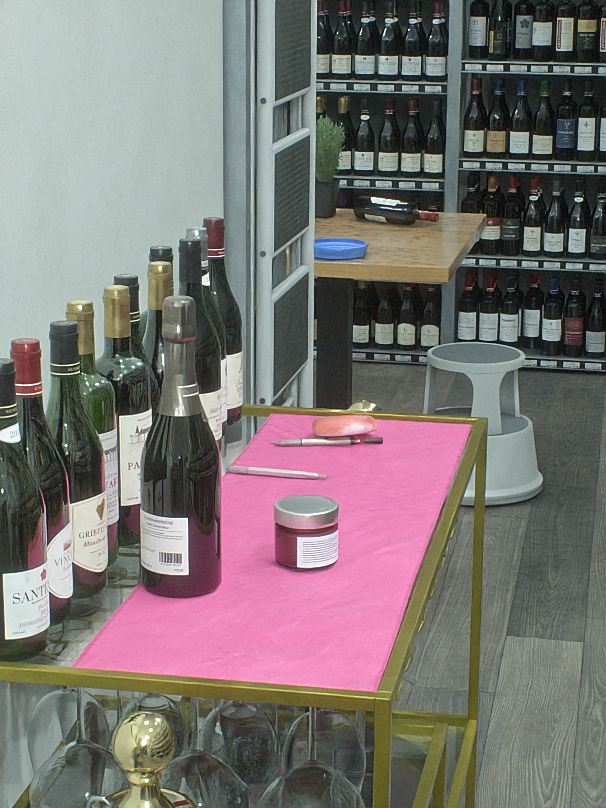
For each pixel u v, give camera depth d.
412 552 2.133
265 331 3.675
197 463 1.948
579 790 3.758
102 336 2.740
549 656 4.438
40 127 2.423
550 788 3.766
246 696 1.745
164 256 2.351
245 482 2.391
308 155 3.956
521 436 5.591
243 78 3.374
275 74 3.594
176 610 1.950
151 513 1.967
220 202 3.398
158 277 2.263
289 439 2.589
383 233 5.777
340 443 2.559
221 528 2.002
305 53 3.856
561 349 7.328
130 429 2.114
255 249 3.817
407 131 7.116
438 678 4.305
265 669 1.799
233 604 1.968
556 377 7.129
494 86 7.031
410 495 2.343
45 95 2.435
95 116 2.647
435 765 2.194
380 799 1.746
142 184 2.898
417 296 7.400
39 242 2.445
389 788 1.747
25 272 2.399
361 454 2.519
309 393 4.144
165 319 1.937
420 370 7.223
